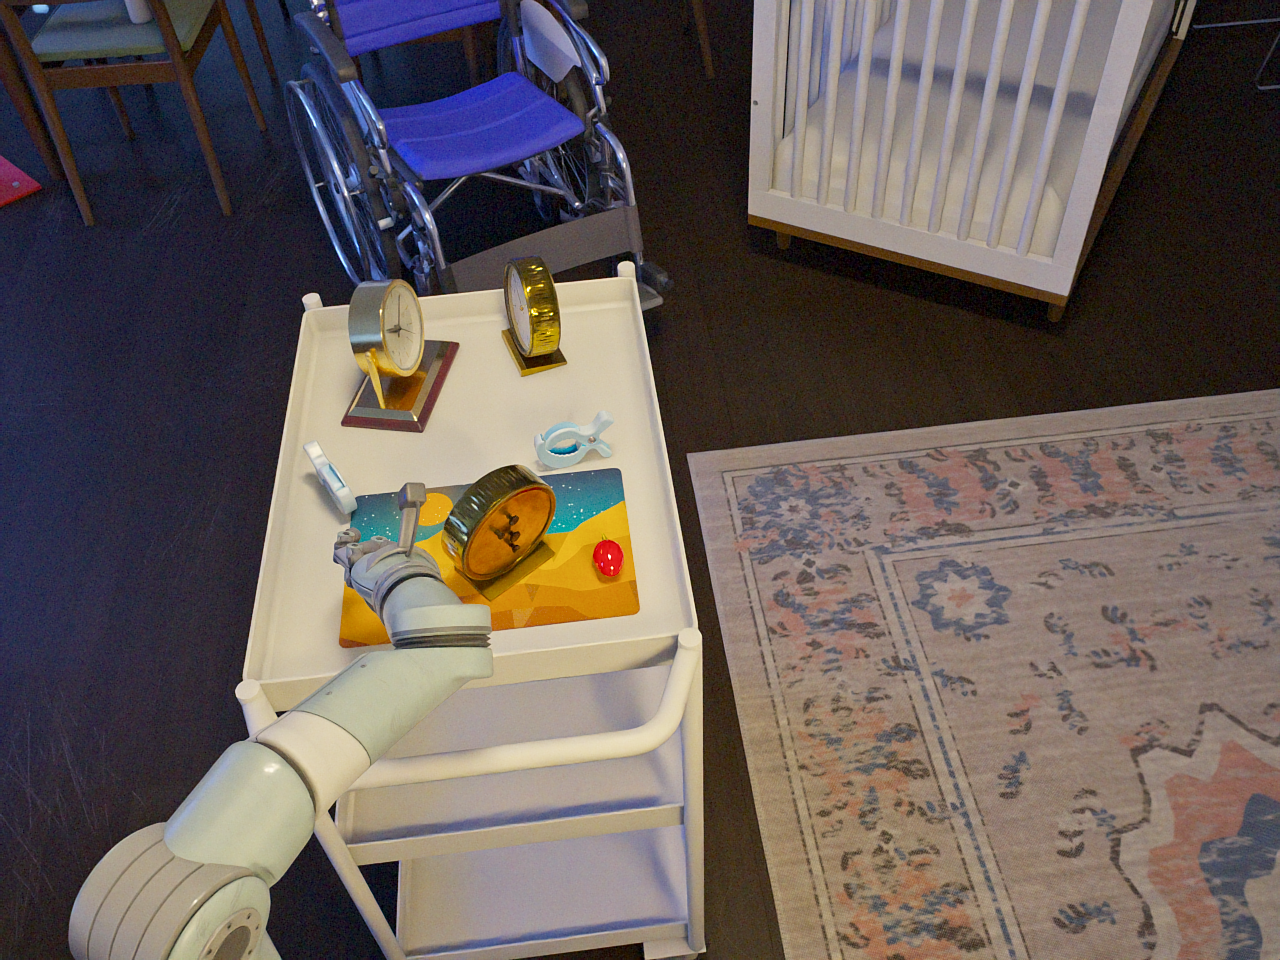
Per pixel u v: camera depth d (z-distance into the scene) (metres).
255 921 0.636
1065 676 1.922
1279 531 2.128
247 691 0.968
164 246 2.980
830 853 1.717
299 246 2.953
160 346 2.678
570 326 1.383
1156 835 1.715
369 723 0.721
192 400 2.534
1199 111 3.254
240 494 2.319
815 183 2.522
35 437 2.469
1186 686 1.898
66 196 3.182
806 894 1.674
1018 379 2.468
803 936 1.631
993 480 2.252
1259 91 3.289
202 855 0.624
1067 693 1.898
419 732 1.365
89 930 0.602
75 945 0.608
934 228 2.415
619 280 1.384
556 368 1.328
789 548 2.149
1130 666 1.931
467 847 1.254
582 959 1.625
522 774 1.320
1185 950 1.593
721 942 1.634
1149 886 1.660
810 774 1.813
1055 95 2.097
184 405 2.523
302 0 4.078
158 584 2.157
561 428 1.185
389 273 2.529
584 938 1.481
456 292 2.283
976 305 2.659
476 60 2.973
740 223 2.942
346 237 2.973
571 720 1.368
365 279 2.557
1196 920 1.622
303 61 3.725
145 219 3.079
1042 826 1.734
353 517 1.170
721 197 3.034
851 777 1.806
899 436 2.351
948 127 2.242
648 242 2.898
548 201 2.883
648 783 1.305
